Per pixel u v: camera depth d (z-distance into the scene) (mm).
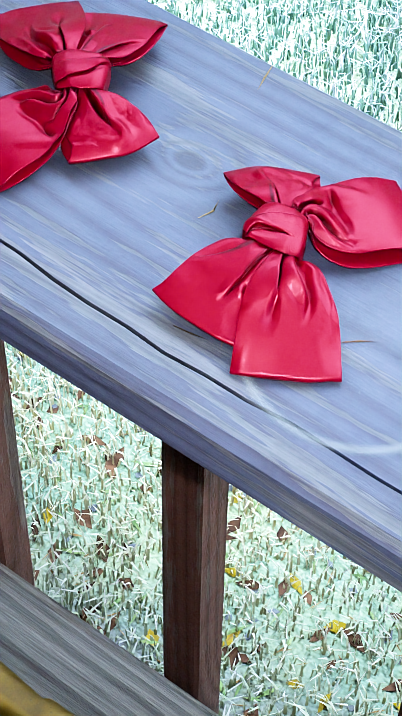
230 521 2786
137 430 2899
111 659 936
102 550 2706
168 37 991
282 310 841
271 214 866
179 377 838
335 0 3572
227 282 852
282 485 806
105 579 2682
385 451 811
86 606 2679
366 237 878
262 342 837
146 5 1008
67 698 921
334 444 814
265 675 2581
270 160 930
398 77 3438
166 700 921
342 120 950
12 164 910
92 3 1009
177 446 847
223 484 1198
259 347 836
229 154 933
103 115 925
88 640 943
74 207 907
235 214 905
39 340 866
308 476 802
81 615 2676
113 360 844
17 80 967
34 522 2731
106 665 934
